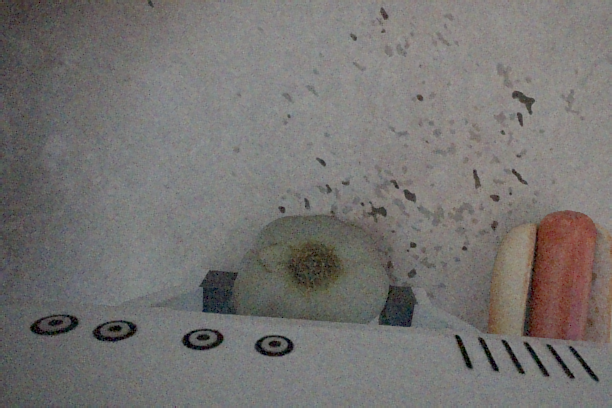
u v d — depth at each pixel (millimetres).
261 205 166
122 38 145
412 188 176
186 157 157
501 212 186
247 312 139
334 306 139
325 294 141
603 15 177
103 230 157
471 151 178
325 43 158
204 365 92
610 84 184
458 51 168
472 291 191
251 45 154
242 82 156
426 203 178
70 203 153
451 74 170
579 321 161
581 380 108
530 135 181
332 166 168
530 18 171
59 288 158
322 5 156
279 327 109
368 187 172
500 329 169
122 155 153
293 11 154
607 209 196
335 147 167
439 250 184
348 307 142
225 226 165
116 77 147
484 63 171
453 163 177
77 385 81
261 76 156
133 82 149
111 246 158
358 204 173
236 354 97
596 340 176
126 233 158
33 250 153
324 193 169
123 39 146
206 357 94
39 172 149
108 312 104
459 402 93
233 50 153
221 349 98
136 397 80
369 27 160
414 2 162
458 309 191
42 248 154
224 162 160
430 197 178
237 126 158
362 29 160
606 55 181
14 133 145
